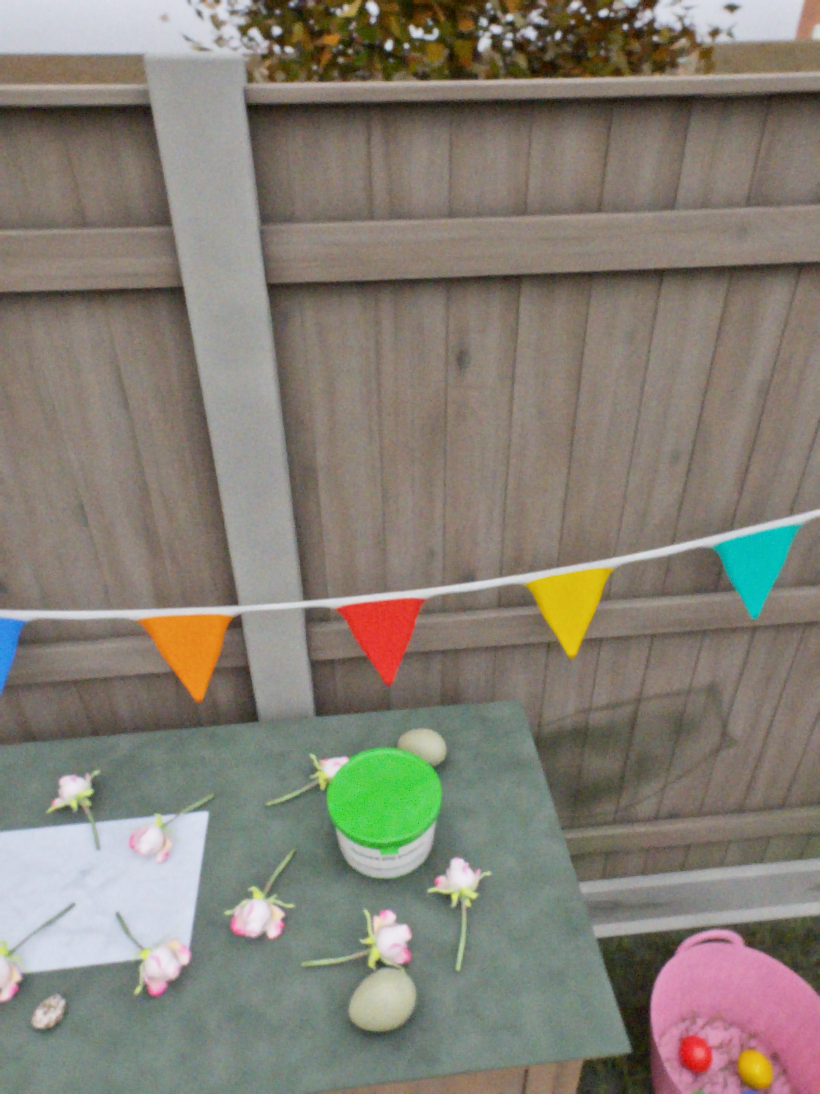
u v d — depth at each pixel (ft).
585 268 3.339
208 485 3.802
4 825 3.682
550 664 4.723
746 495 4.182
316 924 3.248
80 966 3.116
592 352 3.632
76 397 3.485
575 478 4.005
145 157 2.998
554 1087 3.352
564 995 3.000
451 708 4.291
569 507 4.100
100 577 4.030
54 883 3.423
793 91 3.043
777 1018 5.355
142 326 3.344
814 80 3.029
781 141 3.215
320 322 3.415
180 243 3.025
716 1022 5.651
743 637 4.778
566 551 4.260
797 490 4.207
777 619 4.618
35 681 4.266
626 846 5.733
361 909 3.301
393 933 3.080
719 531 4.303
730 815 5.741
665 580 4.451
